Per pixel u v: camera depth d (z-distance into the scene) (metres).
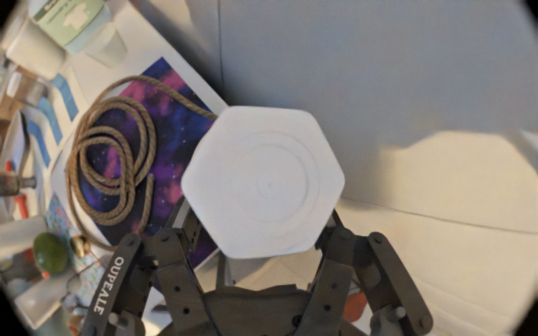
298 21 0.094
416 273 0.235
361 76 0.094
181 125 0.198
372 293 0.060
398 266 0.056
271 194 0.054
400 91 0.079
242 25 0.135
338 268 0.055
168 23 0.260
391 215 0.185
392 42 0.062
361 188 0.204
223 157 0.051
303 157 0.056
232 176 0.052
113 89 0.177
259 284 1.031
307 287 1.098
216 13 0.143
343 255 0.065
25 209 0.093
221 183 0.050
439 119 0.067
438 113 0.066
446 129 0.067
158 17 0.271
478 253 0.073
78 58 0.153
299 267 1.101
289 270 1.084
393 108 0.092
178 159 0.196
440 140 0.074
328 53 0.100
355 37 0.076
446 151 0.074
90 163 0.163
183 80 0.200
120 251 0.054
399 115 0.091
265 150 0.055
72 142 0.155
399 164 0.120
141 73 0.186
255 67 0.183
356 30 0.072
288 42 0.117
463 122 0.054
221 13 0.138
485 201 0.057
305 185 0.057
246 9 0.113
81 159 0.146
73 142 0.148
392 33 0.058
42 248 0.077
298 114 0.057
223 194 0.050
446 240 0.113
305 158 0.057
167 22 0.259
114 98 0.168
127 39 0.181
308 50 0.110
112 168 0.173
